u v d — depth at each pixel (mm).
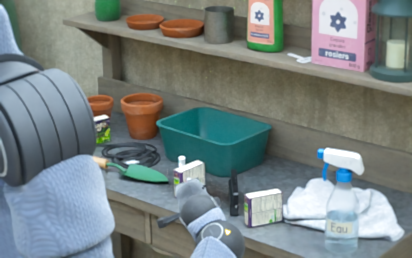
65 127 1147
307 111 2472
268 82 2532
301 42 2345
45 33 3097
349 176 1903
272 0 2253
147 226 2271
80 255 1194
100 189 1210
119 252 3051
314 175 2352
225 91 2643
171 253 2242
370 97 2330
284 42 2380
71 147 1159
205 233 1641
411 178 2218
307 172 2372
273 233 2042
